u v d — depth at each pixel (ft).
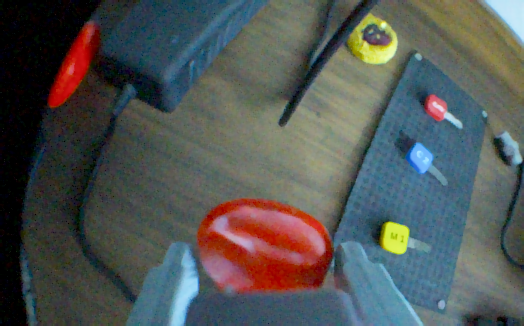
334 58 0.792
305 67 0.722
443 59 1.105
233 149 0.605
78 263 0.323
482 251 1.139
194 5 0.364
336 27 0.796
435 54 1.078
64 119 0.248
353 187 0.803
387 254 0.857
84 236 0.330
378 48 0.829
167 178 0.496
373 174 0.847
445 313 0.995
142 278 0.446
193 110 0.530
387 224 0.839
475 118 1.171
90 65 0.256
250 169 0.634
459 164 1.081
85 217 0.341
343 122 0.807
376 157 0.857
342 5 0.809
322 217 0.753
